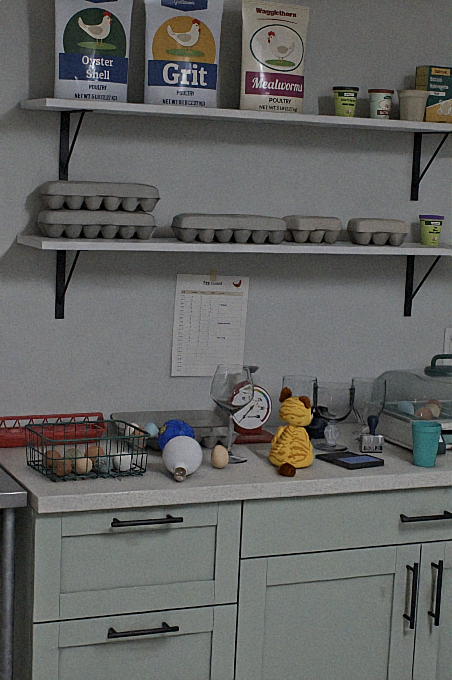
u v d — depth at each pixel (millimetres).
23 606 2970
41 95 3349
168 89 3320
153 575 3016
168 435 3251
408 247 3576
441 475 3260
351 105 3542
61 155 3385
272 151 3631
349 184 3741
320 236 3571
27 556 2931
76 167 3412
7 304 3387
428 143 3828
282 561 3139
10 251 3372
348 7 3665
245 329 3671
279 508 3116
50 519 2888
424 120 3640
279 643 3176
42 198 3333
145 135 3476
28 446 3092
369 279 3809
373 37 3709
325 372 3792
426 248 3590
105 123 3427
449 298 3929
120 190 3331
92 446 3143
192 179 3547
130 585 2996
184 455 3048
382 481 3193
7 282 3379
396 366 3886
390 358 3874
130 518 2965
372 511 3223
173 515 3007
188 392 3626
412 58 3769
